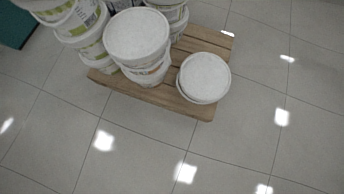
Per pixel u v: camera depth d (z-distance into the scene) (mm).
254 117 963
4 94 989
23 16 1022
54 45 1100
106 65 713
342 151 900
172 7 609
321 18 1203
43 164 866
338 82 1035
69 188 833
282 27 1162
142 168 881
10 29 977
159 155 903
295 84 1026
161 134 935
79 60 1061
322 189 838
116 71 848
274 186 845
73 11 364
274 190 839
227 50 923
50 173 853
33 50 1090
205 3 1204
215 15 1170
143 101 985
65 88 1004
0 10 903
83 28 466
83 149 901
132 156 898
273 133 934
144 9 523
